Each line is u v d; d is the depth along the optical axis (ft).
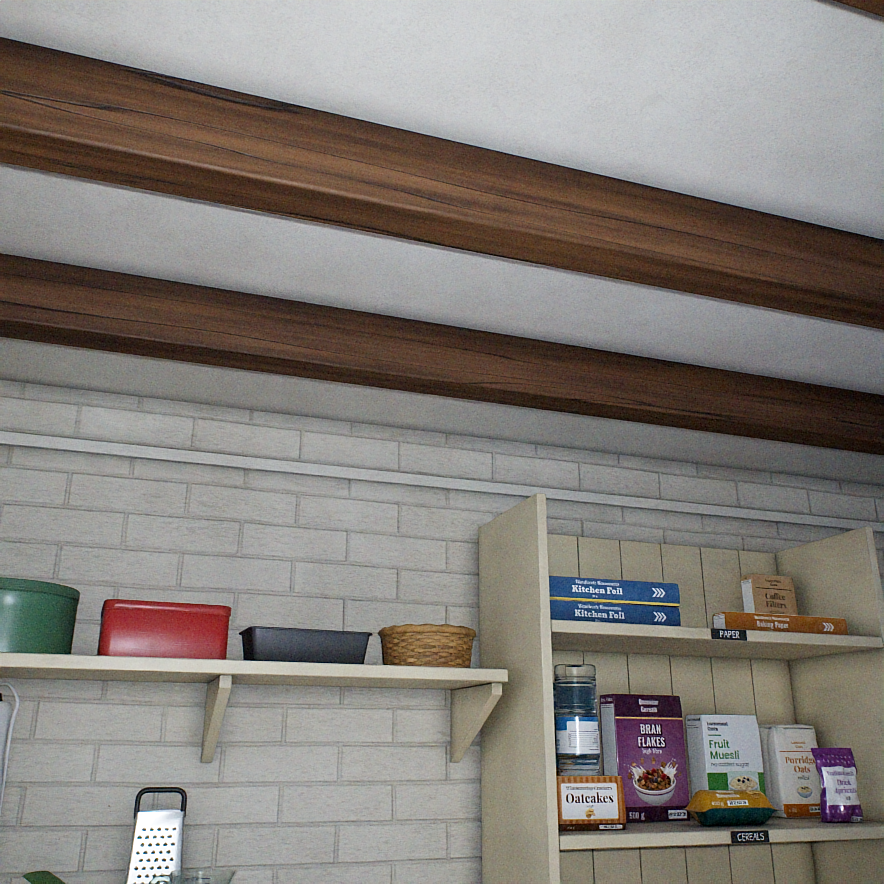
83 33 3.060
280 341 4.778
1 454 5.815
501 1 2.922
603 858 6.195
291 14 2.977
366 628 6.250
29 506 5.771
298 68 3.214
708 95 3.338
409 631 5.654
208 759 5.608
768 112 3.426
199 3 2.934
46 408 6.003
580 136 3.565
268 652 5.416
